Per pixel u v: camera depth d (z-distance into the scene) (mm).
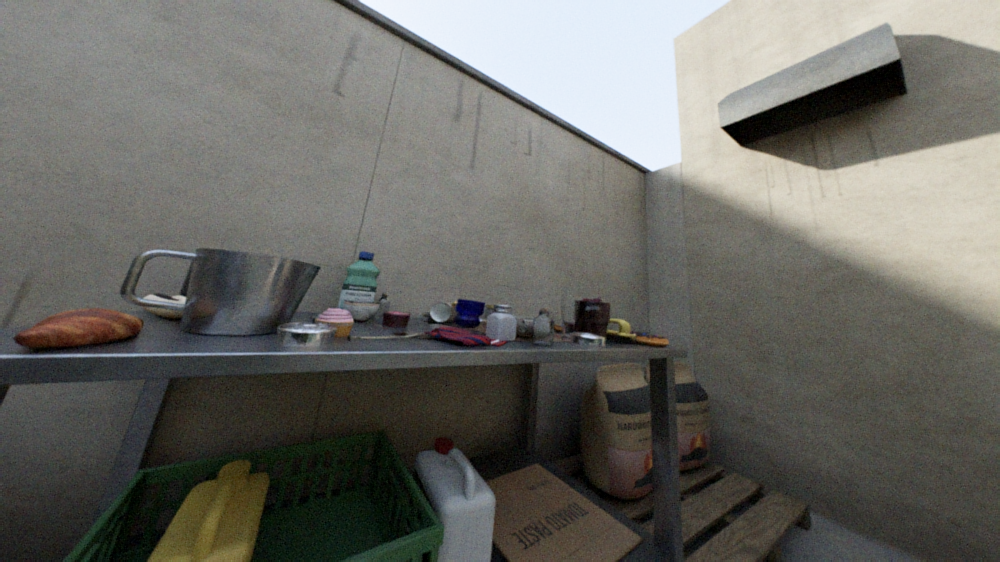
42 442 509
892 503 876
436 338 464
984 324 820
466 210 1063
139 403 527
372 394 803
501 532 594
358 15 951
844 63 1003
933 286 900
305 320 552
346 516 602
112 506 404
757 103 1193
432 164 1016
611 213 1565
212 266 329
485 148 1157
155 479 486
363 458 669
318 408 734
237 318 332
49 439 514
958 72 949
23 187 540
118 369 217
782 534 795
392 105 968
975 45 934
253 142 743
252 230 714
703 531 786
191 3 717
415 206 957
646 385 1090
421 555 446
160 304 323
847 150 1118
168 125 661
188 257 344
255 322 345
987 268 835
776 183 1274
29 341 197
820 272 1105
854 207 1071
